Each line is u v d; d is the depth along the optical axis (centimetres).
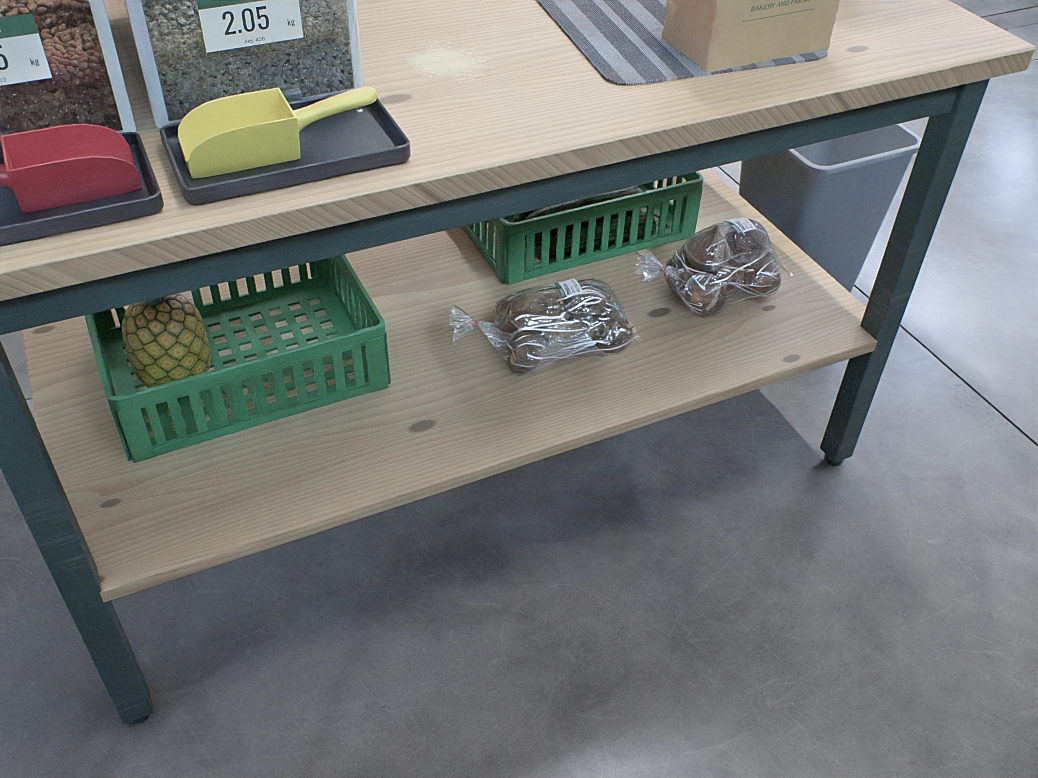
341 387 152.9
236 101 105.9
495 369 160.8
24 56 99.1
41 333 164.2
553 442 149.2
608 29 133.6
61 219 95.1
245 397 153.7
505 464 146.8
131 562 131.1
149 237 96.5
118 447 146.0
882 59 130.0
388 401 154.7
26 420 106.9
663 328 169.6
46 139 99.9
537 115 116.4
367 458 145.8
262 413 149.1
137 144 107.3
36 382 155.6
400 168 107.0
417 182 105.5
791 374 164.2
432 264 181.1
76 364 158.9
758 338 168.3
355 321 165.2
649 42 131.0
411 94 119.4
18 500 113.1
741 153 128.8
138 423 139.6
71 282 95.6
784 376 163.7
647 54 128.3
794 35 127.4
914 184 151.3
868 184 200.8
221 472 143.0
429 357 162.5
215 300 167.5
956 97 139.7
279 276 177.2
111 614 131.5
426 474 143.8
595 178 120.9
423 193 106.5
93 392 154.3
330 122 113.1
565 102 119.0
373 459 145.7
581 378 159.8
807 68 127.5
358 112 114.9
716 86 123.1
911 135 202.0
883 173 200.4
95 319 159.4
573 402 155.7
